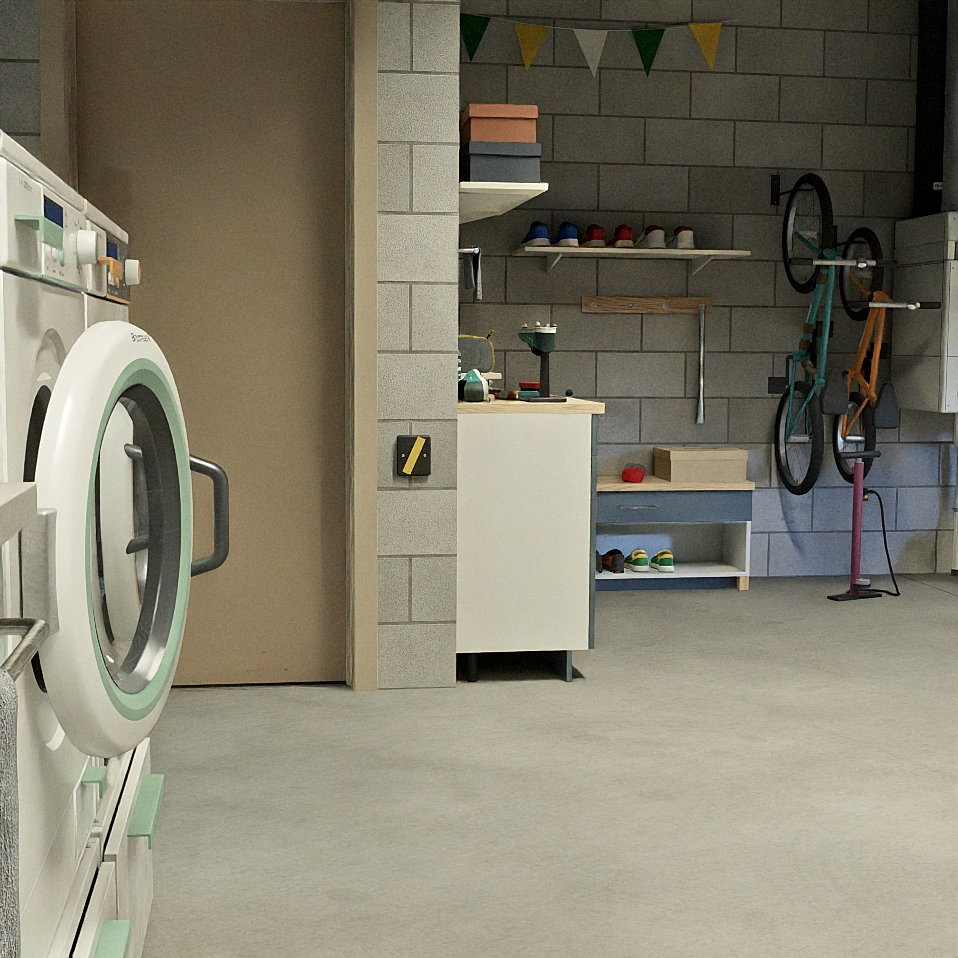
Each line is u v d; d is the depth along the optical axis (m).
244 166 4.148
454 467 4.223
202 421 4.200
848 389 6.151
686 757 3.572
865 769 3.474
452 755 3.578
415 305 4.161
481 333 6.099
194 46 4.095
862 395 6.097
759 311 6.271
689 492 5.946
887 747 3.667
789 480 6.174
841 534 6.426
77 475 1.375
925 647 4.900
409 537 4.223
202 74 4.106
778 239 6.253
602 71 6.069
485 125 4.218
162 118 4.101
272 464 4.242
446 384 4.196
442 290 4.168
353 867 2.803
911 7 6.242
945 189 5.917
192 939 2.455
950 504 6.491
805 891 2.690
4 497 1.121
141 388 1.599
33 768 1.410
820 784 3.354
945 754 3.605
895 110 6.276
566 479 4.308
